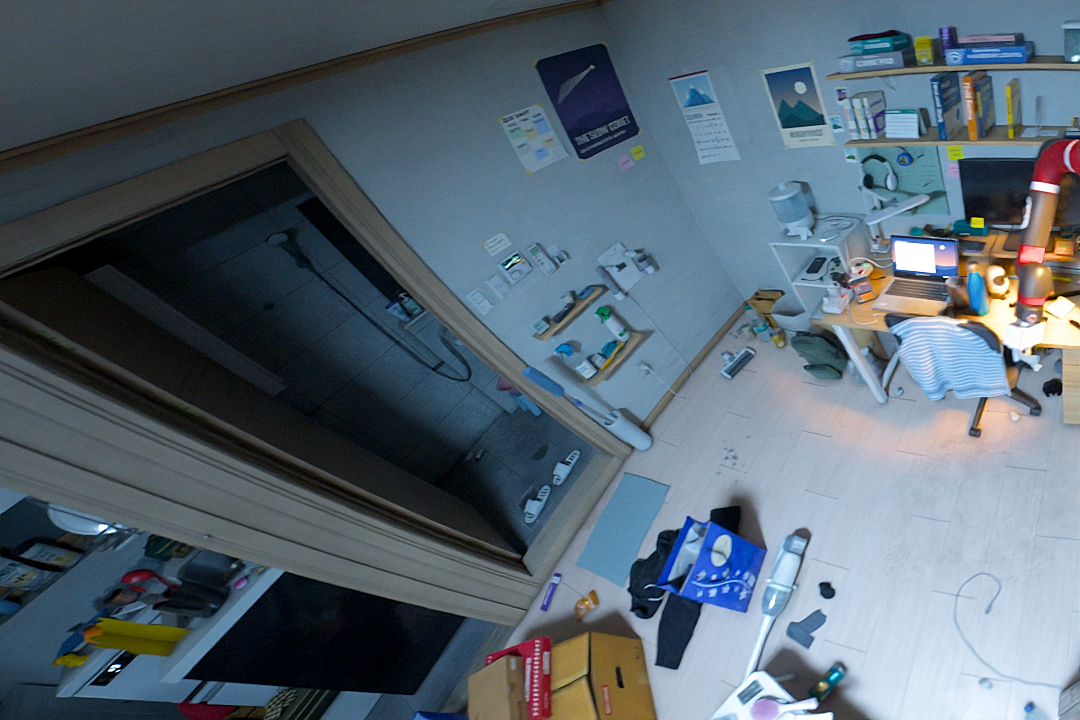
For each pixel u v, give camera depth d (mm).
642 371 1763
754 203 2015
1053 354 2371
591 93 1333
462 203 840
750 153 1798
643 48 1407
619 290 1603
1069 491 1706
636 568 1127
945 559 1438
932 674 1063
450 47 670
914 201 1547
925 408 2055
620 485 1463
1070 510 1632
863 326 1573
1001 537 1528
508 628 741
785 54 1452
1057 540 1522
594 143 1409
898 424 1968
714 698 838
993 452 1863
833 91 1563
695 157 1833
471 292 893
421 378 1125
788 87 1553
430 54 609
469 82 777
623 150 1582
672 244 1983
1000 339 1521
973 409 2061
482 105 850
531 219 1147
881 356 2278
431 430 1136
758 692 772
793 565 1274
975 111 1411
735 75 1516
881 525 1536
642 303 1790
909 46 1376
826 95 1576
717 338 2355
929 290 1717
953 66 1284
